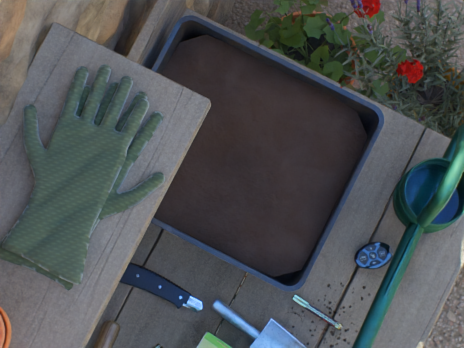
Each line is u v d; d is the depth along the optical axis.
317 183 1.787
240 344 1.830
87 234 1.373
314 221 1.762
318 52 2.470
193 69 1.809
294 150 1.797
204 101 1.419
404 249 1.769
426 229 1.802
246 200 1.787
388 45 2.391
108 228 1.397
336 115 1.802
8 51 1.317
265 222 1.767
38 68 1.427
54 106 1.420
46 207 1.377
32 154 1.386
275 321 1.835
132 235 1.396
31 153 1.386
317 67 2.424
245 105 1.785
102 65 1.407
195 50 1.809
